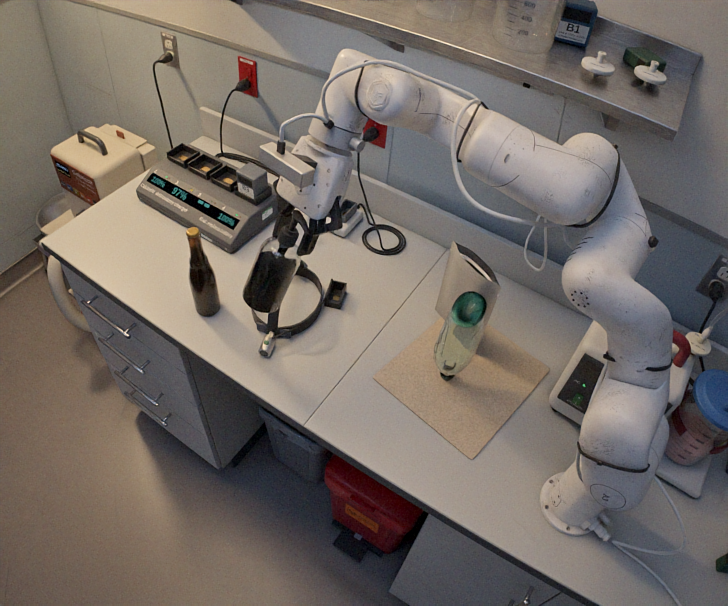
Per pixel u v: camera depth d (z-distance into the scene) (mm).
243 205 1369
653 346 622
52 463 1843
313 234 822
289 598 1616
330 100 736
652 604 839
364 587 1656
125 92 1897
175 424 1722
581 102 762
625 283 587
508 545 912
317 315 1231
